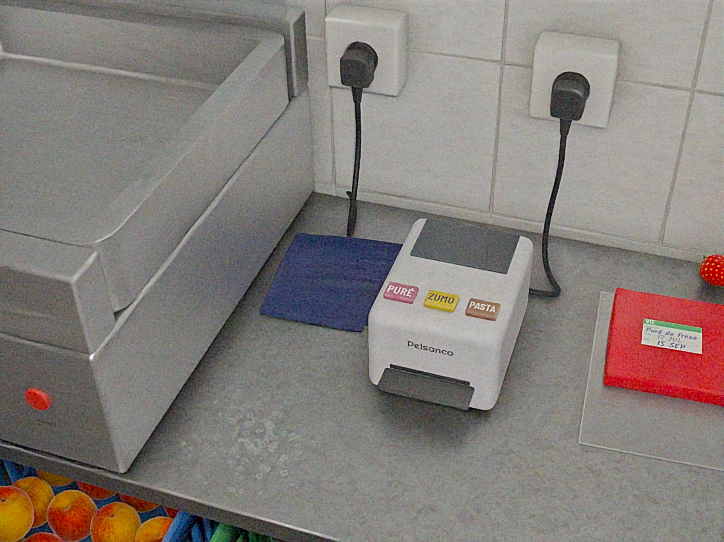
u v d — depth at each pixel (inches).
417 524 33.85
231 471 35.78
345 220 47.72
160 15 43.19
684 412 37.66
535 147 44.12
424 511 34.27
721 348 39.23
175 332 36.31
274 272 44.69
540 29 40.61
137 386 34.20
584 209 45.26
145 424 35.37
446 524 33.83
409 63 43.61
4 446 36.93
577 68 39.24
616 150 42.87
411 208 48.51
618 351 39.21
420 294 37.04
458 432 37.08
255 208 41.44
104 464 34.57
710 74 39.38
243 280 41.72
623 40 39.72
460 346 35.69
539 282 43.86
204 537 51.09
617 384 38.49
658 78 40.22
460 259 38.40
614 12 39.13
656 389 38.05
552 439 36.73
